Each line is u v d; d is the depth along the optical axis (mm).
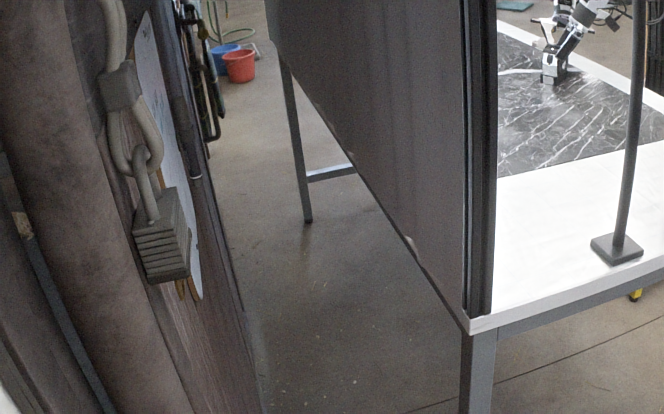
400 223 853
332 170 2336
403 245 2212
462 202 597
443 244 709
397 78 725
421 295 1944
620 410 1390
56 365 290
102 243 270
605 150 1013
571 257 758
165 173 515
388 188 887
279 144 3171
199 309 614
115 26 260
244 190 2746
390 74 735
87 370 1760
